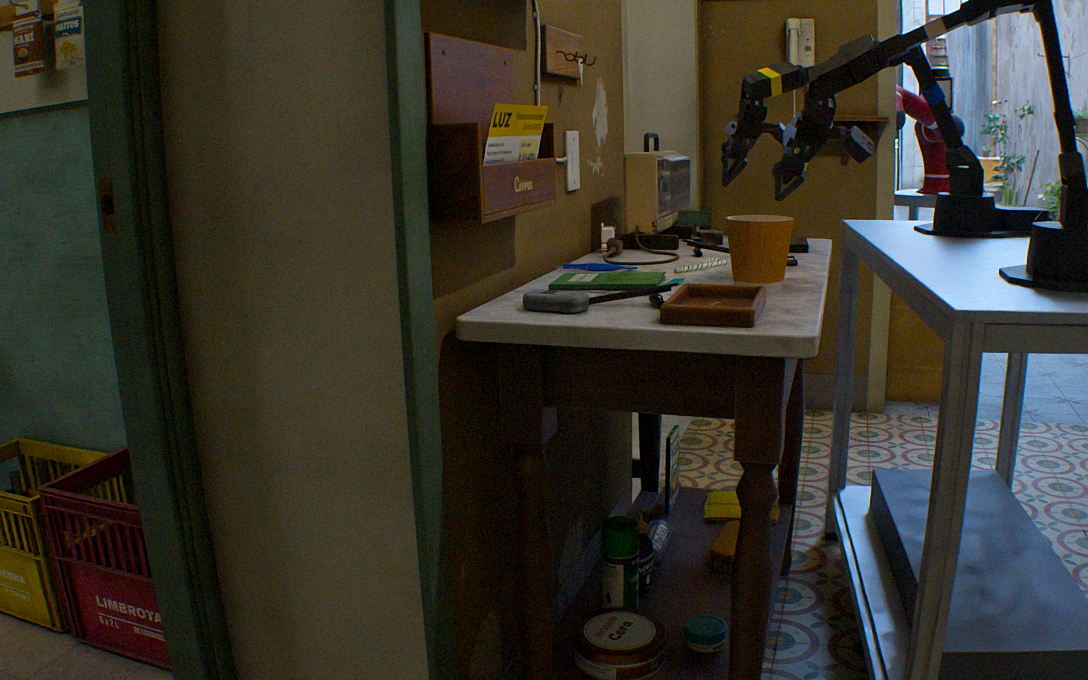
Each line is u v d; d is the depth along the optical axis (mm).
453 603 1276
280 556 1252
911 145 11882
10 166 1968
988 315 1002
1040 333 994
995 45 11169
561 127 1639
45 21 1834
